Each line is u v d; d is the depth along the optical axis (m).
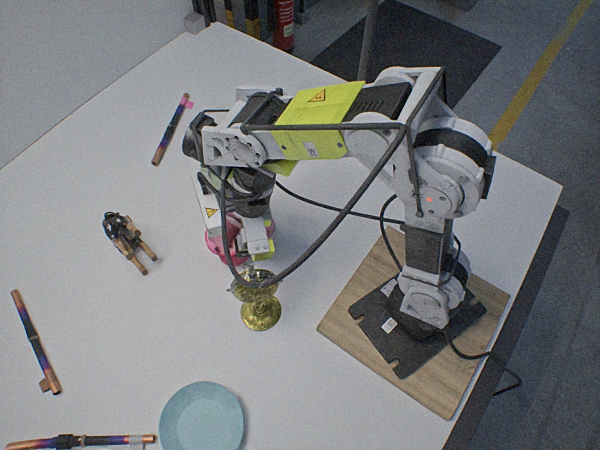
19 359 0.605
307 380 0.598
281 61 0.978
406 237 0.431
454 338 0.614
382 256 0.686
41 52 0.753
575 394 1.351
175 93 0.917
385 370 0.589
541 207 0.762
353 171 0.804
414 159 0.322
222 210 0.465
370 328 0.613
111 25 0.854
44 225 0.733
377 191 0.779
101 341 0.624
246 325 0.638
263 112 0.421
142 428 0.560
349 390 0.591
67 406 0.572
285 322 0.643
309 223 0.740
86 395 0.581
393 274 0.669
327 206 0.582
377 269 0.673
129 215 0.746
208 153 0.463
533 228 0.737
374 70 2.215
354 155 0.354
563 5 2.634
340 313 0.633
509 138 1.973
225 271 0.689
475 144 0.343
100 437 0.538
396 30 2.411
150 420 0.566
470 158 0.336
